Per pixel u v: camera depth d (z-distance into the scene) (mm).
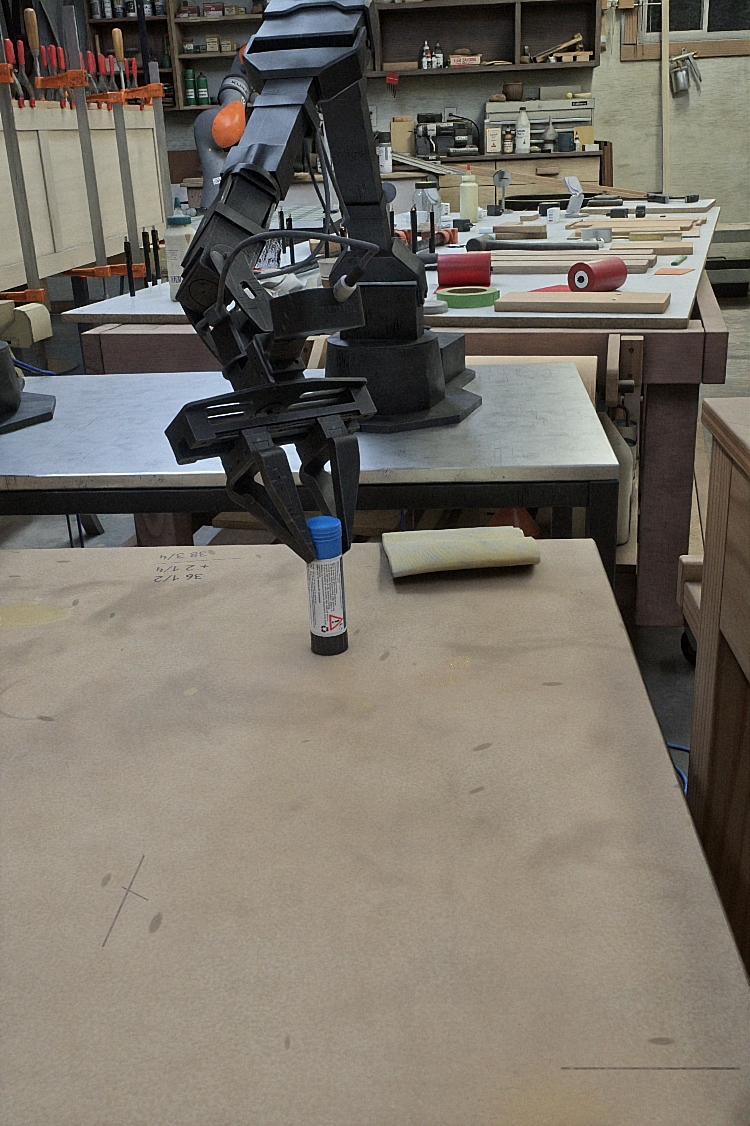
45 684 732
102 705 701
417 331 1184
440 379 1219
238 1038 438
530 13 6415
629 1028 434
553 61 6300
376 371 1163
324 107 1030
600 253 2608
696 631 885
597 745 631
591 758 619
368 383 1170
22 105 2933
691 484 1959
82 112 3110
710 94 6524
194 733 663
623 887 514
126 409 1294
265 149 832
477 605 822
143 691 716
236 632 795
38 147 3061
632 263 2404
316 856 546
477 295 2030
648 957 470
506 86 6362
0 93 2649
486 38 6478
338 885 524
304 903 513
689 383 1857
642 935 483
